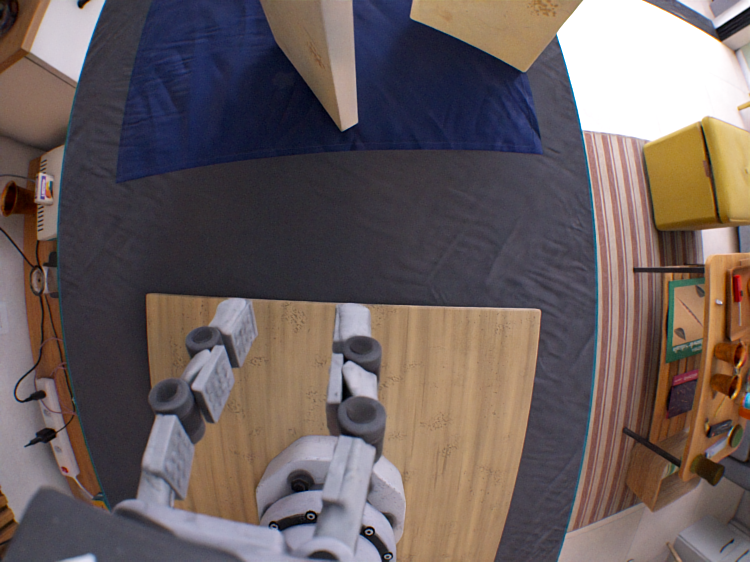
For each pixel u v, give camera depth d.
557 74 0.322
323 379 0.310
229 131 0.313
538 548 0.343
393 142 0.319
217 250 0.318
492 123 0.321
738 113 1.120
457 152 0.322
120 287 0.315
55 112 0.452
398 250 0.323
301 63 0.270
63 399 0.551
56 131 0.523
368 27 0.313
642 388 1.129
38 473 0.476
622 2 1.076
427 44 0.316
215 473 0.310
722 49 1.105
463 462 0.317
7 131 0.421
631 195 1.098
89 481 0.560
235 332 0.110
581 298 0.331
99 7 0.386
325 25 0.153
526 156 0.324
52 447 0.522
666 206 0.995
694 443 0.717
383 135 0.318
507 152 0.323
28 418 0.498
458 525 0.320
